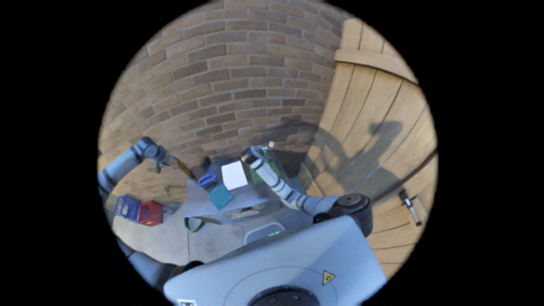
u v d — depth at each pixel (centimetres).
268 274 6.1
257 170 39.9
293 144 95.6
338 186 74.8
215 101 46.6
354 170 56.9
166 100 33.0
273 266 6.7
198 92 38.9
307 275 5.8
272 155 86.5
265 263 7.0
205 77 34.7
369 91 31.8
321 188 99.7
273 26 22.3
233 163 79.3
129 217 48.0
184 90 34.8
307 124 80.9
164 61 18.4
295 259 7.2
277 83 49.1
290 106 63.9
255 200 59.3
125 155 11.8
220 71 35.3
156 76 21.1
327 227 9.3
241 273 6.0
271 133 77.8
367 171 46.4
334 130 68.2
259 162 39.1
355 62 27.6
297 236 9.0
